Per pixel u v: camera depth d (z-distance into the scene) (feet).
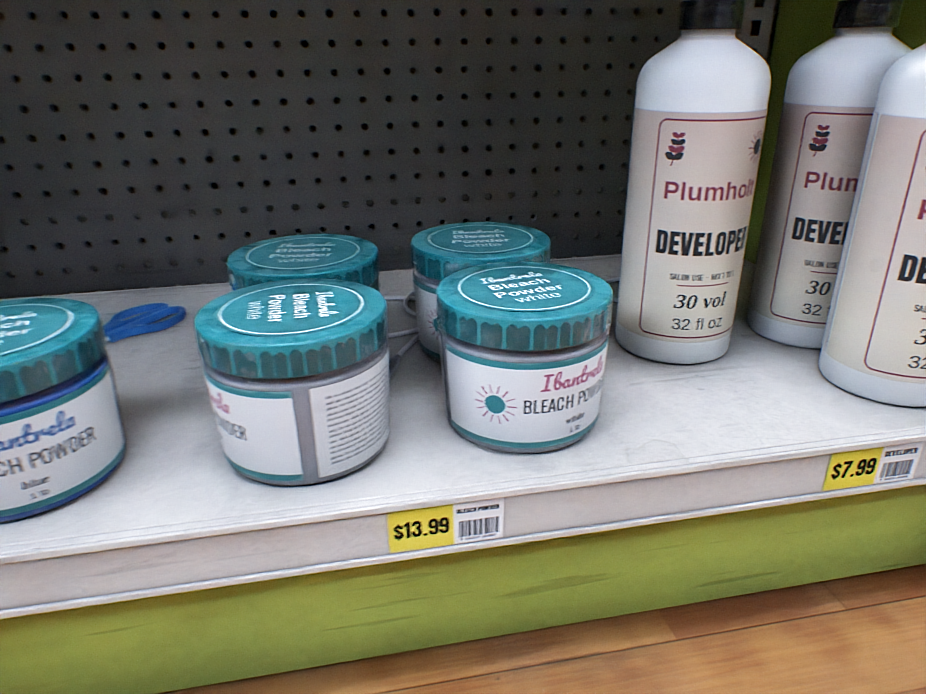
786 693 1.348
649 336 1.592
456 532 1.179
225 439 1.183
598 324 1.193
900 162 1.262
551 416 1.218
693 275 1.499
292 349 1.054
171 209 2.194
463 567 1.371
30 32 1.931
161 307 1.938
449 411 1.324
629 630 1.497
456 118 2.253
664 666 1.410
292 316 1.153
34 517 1.109
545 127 2.322
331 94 2.150
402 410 1.418
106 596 1.089
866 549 1.587
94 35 1.964
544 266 1.396
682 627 1.503
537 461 1.238
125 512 1.118
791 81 1.541
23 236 2.141
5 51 1.938
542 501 1.191
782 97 2.221
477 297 1.227
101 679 1.307
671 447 1.275
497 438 1.245
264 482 1.174
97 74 2.004
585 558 1.426
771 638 1.472
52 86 1.994
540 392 1.191
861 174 1.374
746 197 1.463
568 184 2.419
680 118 1.384
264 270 1.397
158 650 1.306
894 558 1.620
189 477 1.207
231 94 2.094
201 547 1.093
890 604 1.556
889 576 1.637
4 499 1.070
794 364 1.593
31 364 1.023
